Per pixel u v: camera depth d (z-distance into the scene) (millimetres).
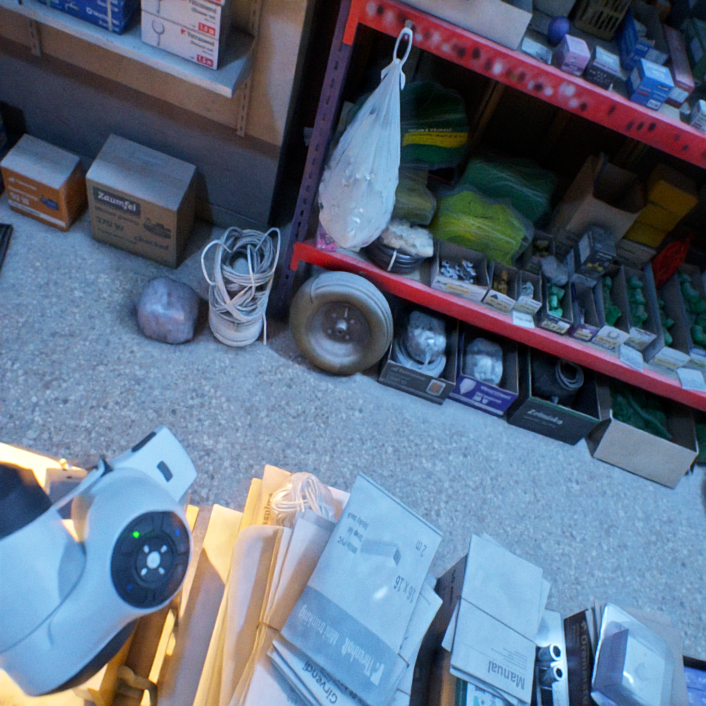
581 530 2358
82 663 480
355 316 2243
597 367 2301
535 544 2272
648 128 1595
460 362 2415
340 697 727
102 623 470
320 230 2091
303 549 830
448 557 2151
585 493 2452
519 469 2424
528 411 2438
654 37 1712
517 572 1077
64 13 1774
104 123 2365
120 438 2045
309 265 2668
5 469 472
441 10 1505
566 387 2469
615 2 1776
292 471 2154
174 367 2235
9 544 449
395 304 2512
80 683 491
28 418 1995
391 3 1495
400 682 778
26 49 2195
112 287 2337
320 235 2094
